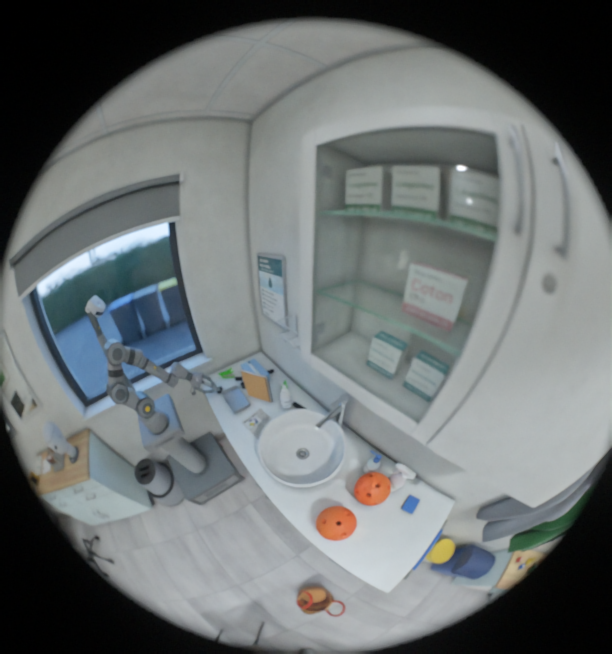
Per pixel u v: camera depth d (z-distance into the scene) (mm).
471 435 229
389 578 234
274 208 768
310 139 244
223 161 670
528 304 122
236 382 1210
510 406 164
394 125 136
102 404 666
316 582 488
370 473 619
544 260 84
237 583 388
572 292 57
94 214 304
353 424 922
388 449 774
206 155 583
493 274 152
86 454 371
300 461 760
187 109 259
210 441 1266
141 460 848
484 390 201
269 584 440
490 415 196
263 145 622
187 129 394
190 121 364
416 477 658
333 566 619
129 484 647
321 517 467
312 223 348
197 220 779
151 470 816
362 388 422
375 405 404
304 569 597
